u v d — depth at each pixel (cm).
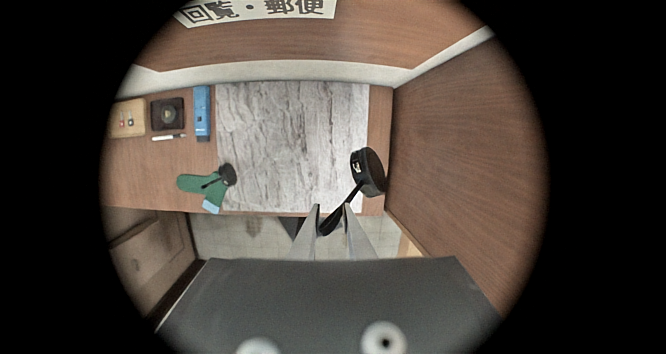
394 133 54.7
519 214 16.7
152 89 44.4
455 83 27.0
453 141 29.0
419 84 38.8
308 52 16.4
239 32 11.9
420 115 39.5
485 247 21.4
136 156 51.6
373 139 54.8
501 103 18.7
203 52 14.5
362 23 11.1
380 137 54.8
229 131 51.9
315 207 16.4
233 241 167.0
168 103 48.1
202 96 46.6
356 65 37.5
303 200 58.4
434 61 30.2
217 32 11.5
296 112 51.8
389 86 52.0
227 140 52.6
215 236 165.0
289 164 55.4
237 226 163.3
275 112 51.4
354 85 50.6
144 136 50.2
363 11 9.7
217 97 49.2
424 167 38.7
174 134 50.9
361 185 22.7
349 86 50.6
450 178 30.1
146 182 54.1
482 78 21.2
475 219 23.8
